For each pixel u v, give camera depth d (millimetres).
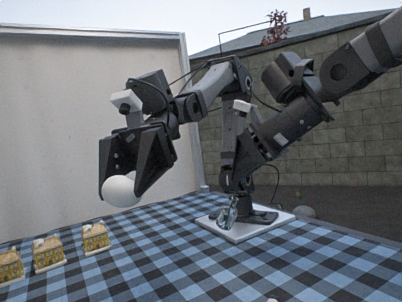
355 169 3416
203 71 4324
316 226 677
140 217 937
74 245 765
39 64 895
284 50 3643
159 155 418
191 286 496
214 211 825
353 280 452
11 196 872
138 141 439
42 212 905
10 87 861
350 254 531
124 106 415
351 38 3231
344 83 389
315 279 468
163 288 501
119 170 432
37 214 896
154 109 487
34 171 894
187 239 703
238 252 599
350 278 458
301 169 3760
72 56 947
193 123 1146
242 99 744
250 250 600
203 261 580
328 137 3522
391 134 3168
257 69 3870
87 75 970
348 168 3455
